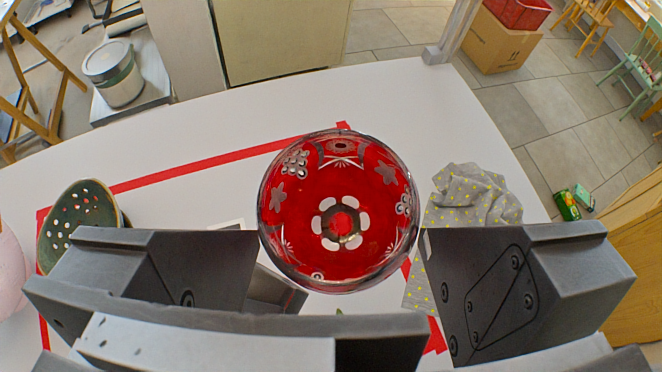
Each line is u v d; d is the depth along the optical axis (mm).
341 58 1476
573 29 2563
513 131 1646
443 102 683
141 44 979
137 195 500
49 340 350
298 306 187
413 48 1871
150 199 500
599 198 1514
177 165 537
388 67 715
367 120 631
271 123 601
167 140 559
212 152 558
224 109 606
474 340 78
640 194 952
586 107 1906
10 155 1000
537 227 59
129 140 549
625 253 694
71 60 1573
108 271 51
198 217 498
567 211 1375
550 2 2798
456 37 668
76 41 1666
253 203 521
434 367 425
